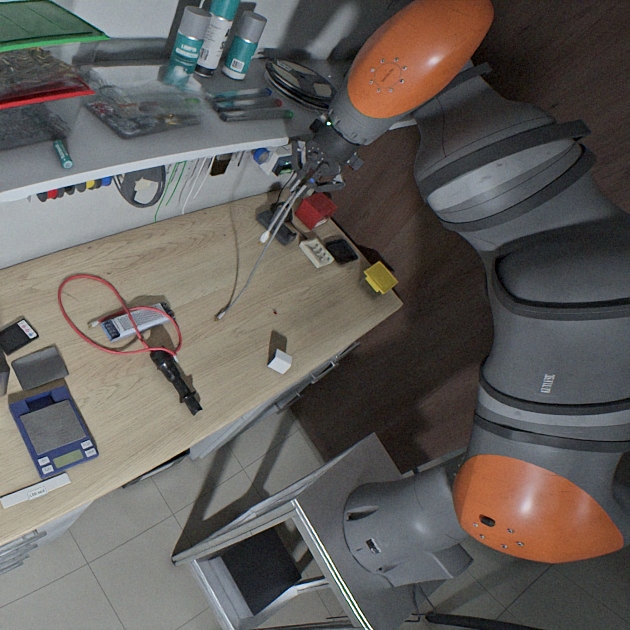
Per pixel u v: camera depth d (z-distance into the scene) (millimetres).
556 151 501
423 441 1496
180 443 1049
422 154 594
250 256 1385
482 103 552
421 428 1492
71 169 642
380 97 570
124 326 1181
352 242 1562
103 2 727
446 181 551
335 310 1318
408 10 511
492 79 1029
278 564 1532
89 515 1838
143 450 1033
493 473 652
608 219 537
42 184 624
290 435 2095
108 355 1150
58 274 1263
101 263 1298
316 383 1962
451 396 1353
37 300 1212
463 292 1225
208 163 1244
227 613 1525
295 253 1425
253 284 1325
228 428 1700
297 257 1416
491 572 1800
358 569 955
